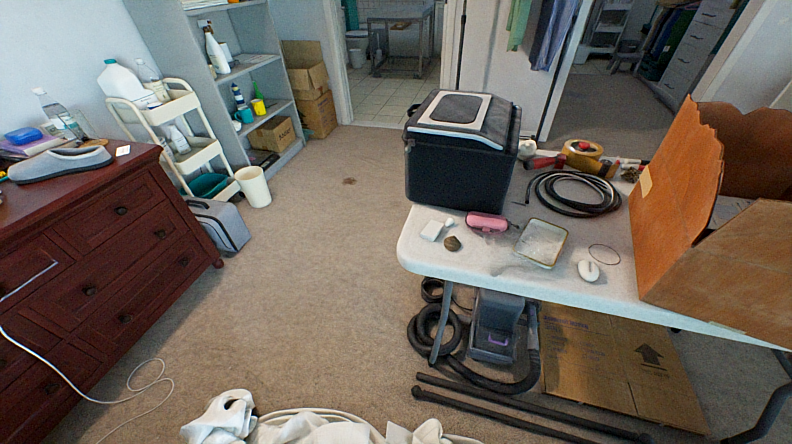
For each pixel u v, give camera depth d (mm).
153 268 1223
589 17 4596
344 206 1973
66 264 947
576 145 929
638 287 565
